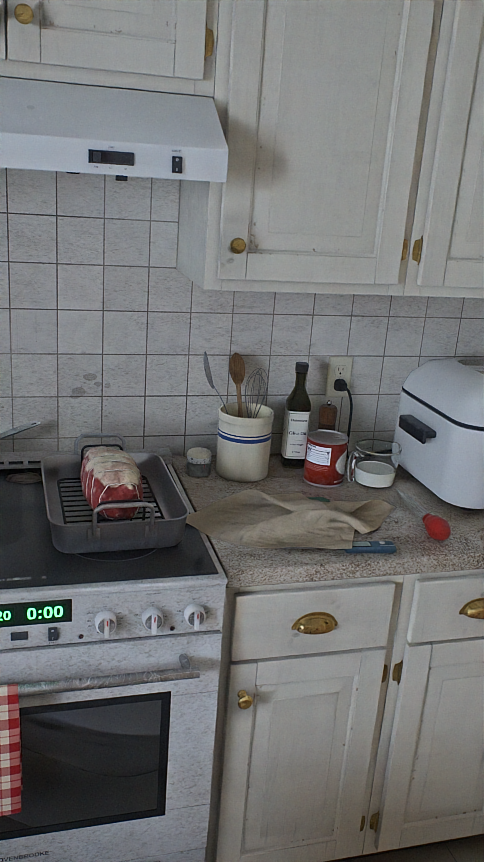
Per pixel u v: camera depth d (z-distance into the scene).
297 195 1.622
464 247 1.761
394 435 2.120
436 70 1.631
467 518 1.838
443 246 1.741
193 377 2.031
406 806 1.882
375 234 1.700
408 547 1.673
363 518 1.792
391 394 2.199
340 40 1.545
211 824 1.757
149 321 1.953
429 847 2.076
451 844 2.091
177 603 1.485
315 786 1.777
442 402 1.869
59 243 1.838
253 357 2.056
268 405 2.112
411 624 1.701
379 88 1.596
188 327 1.984
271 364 2.075
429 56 1.618
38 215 1.806
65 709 1.491
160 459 1.851
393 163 1.651
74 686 1.410
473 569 1.675
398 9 1.559
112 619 1.434
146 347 1.973
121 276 1.900
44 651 1.440
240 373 2.021
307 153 1.599
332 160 1.617
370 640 1.679
